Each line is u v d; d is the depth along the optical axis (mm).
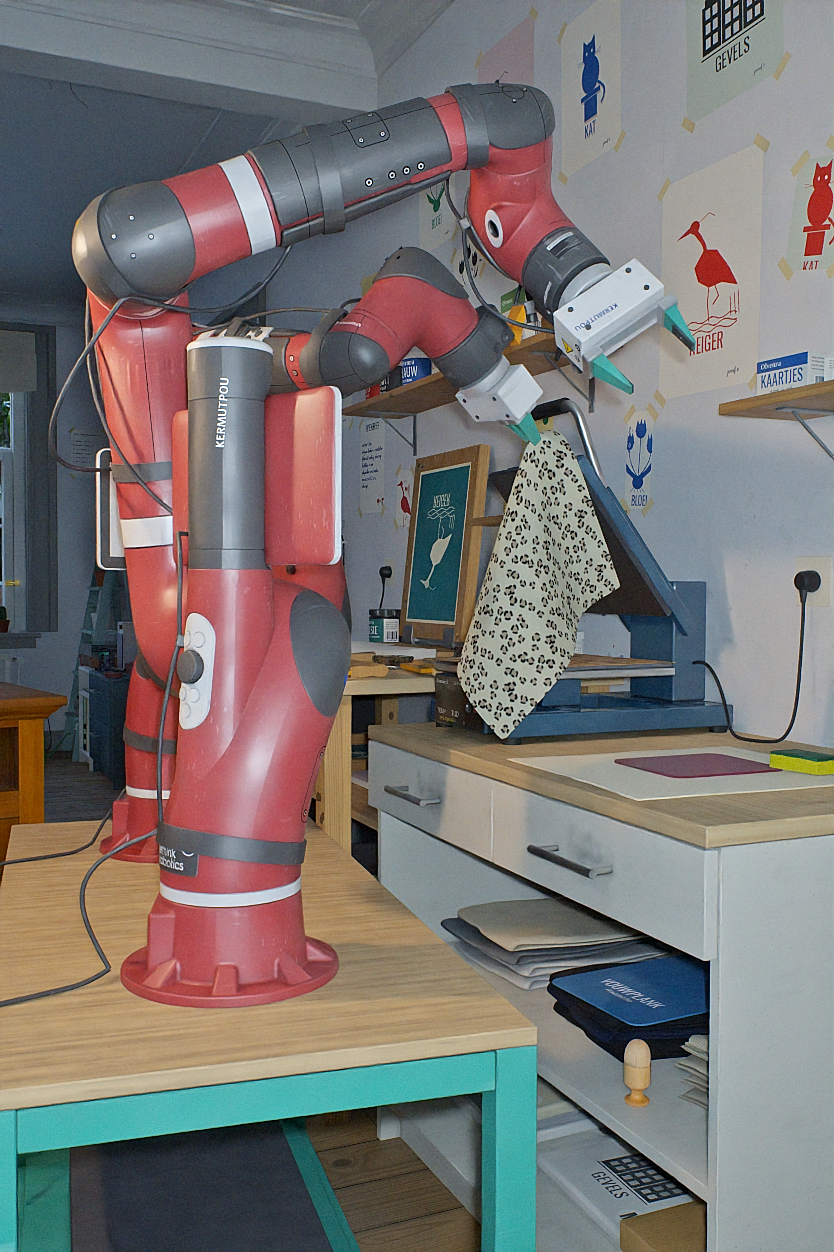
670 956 2164
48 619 7274
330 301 4116
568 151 2666
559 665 1539
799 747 1910
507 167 1184
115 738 5919
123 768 5940
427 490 3217
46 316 7203
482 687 1551
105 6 3320
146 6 3356
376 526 3746
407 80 3489
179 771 1109
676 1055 1688
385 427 3670
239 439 1099
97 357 1302
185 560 1222
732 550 2162
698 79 2237
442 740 1978
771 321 2060
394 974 1141
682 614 2114
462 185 3162
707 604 2230
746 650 2129
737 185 2137
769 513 2070
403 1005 1057
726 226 2166
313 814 3431
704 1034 1718
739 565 2144
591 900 1489
